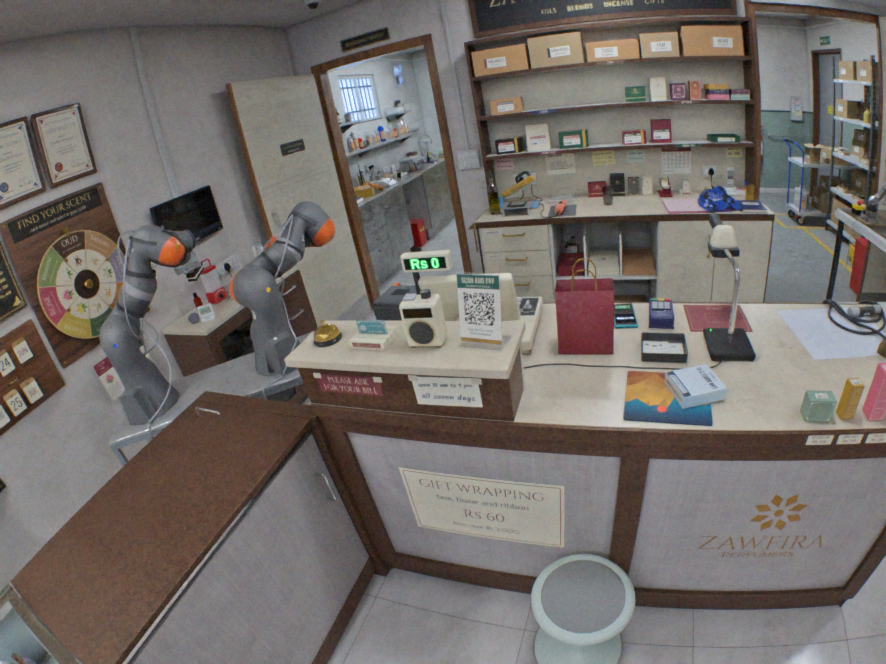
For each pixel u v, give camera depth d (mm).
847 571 990
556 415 1061
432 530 1472
